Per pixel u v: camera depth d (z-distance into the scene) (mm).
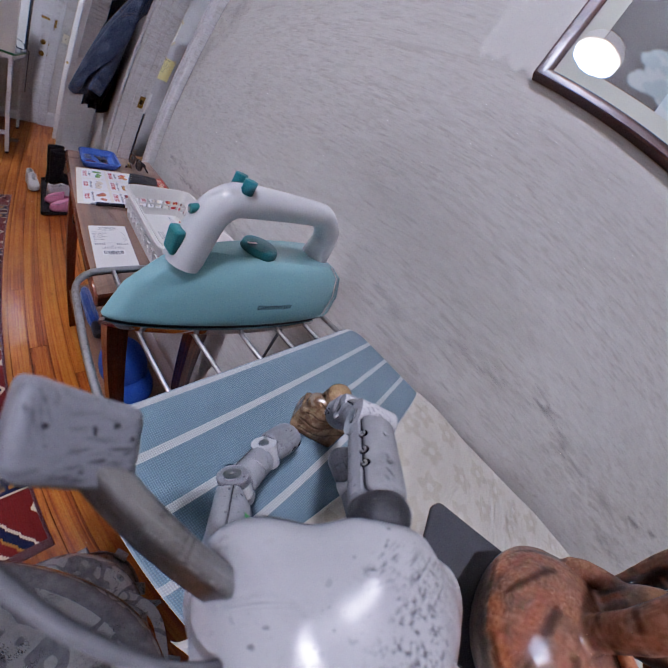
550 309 304
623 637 52
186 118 660
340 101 401
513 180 295
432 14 267
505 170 297
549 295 302
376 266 437
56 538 429
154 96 1588
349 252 458
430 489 235
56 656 122
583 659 59
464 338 382
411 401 346
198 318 231
